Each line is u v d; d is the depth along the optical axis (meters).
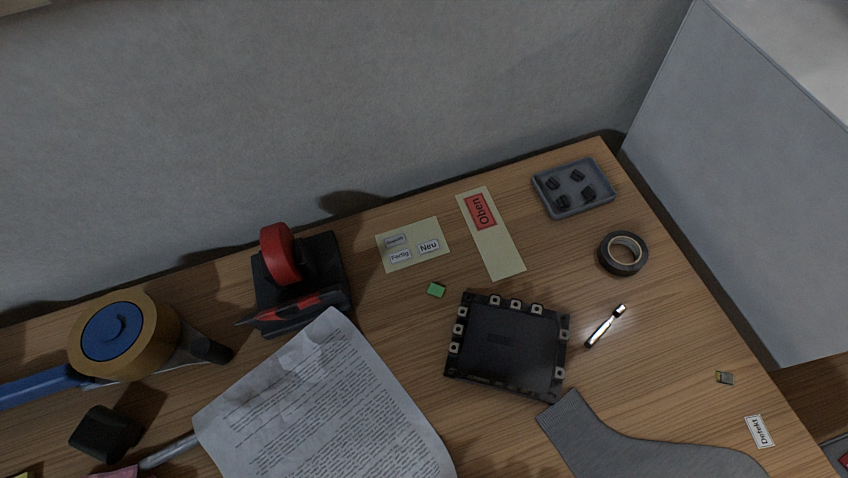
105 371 0.480
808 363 0.620
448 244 0.586
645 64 0.597
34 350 0.555
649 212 0.588
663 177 0.606
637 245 0.546
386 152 0.574
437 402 0.490
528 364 0.486
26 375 0.540
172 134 0.440
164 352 0.521
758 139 0.439
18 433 0.507
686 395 0.475
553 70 0.546
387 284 0.564
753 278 0.507
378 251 0.589
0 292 0.557
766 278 0.489
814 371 0.614
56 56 0.342
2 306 0.582
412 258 0.579
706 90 0.483
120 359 0.485
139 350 0.489
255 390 0.502
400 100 0.503
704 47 0.466
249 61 0.400
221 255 0.650
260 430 0.485
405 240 0.592
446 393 0.494
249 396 0.496
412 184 0.658
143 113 0.409
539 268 0.560
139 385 0.524
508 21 0.458
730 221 0.513
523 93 0.564
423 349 0.520
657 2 0.506
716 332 0.505
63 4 0.314
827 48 0.398
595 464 0.448
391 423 0.482
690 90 0.505
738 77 0.438
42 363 0.546
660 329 0.511
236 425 0.481
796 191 0.418
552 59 0.529
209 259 0.649
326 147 0.529
